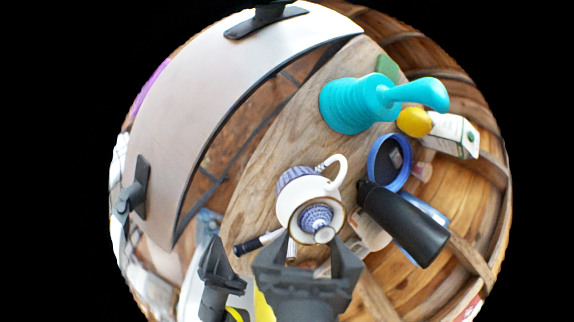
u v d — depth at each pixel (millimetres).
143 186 125
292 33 97
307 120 233
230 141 825
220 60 95
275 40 102
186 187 205
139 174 108
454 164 376
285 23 72
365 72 195
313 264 409
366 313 458
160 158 136
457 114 305
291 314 80
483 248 136
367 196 256
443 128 191
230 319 161
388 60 158
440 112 59
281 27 80
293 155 261
